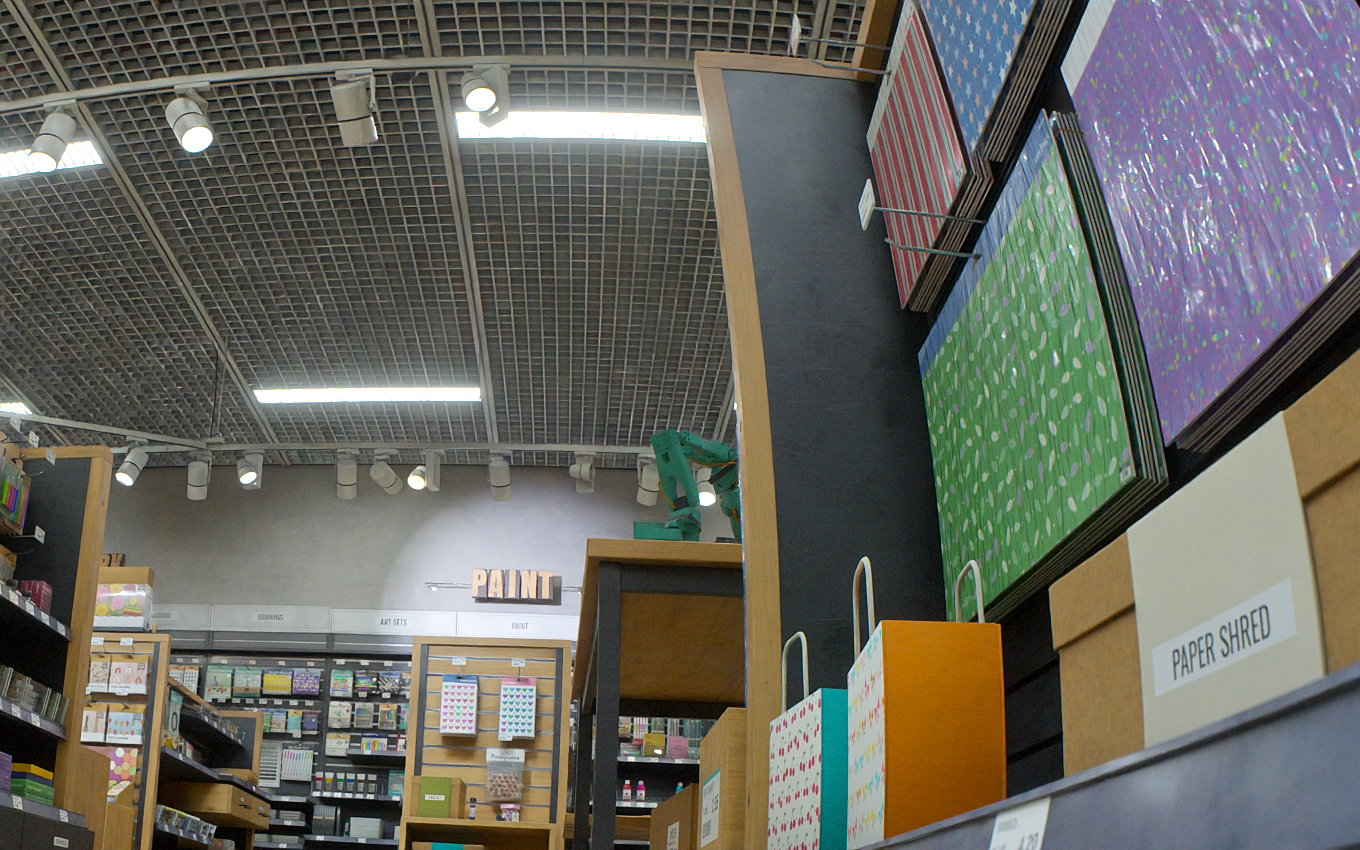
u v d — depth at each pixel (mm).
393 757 7964
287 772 8301
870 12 1226
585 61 3202
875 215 1330
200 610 8754
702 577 1744
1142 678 344
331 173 5174
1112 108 609
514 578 8136
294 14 4293
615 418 7380
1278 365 479
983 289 966
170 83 3574
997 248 910
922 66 1028
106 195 5477
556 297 5989
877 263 1319
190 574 8921
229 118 4782
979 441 1026
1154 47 519
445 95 4426
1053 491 840
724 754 1362
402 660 8306
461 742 4806
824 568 1279
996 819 328
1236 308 496
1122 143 608
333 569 8635
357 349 6918
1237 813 173
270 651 8491
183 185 5371
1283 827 153
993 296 940
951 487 1127
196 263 6088
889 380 1292
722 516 7943
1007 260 889
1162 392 617
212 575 8873
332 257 5884
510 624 8139
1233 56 423
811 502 1297
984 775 724
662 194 4908
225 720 7113
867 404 1296
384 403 7632
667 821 2243
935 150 1044
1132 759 229
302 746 8318
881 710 772
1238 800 173
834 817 977
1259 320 470
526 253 5664
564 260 5606
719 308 5794
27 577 3189
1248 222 459
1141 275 622
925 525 1252
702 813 1532
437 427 7956
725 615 1988
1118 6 552
